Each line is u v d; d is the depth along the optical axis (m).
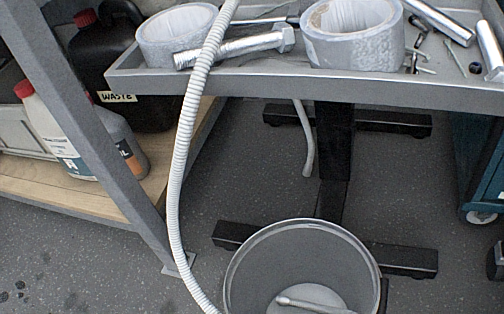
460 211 0.658
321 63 0.320
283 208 0.811
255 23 0.434
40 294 0.746
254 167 0.912
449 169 0.796
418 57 0.346
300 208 0.802
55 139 0.604
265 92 0.337
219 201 0.856
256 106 1.082
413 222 0.722
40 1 0.375
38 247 0.847
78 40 0.624
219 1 0.506
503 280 0.558
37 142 0.720
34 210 0.945
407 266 0.609
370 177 0.826
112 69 0.387
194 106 0.332
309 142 0.780
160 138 0.742
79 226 0.875
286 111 0.964
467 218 0.664
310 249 0.596
